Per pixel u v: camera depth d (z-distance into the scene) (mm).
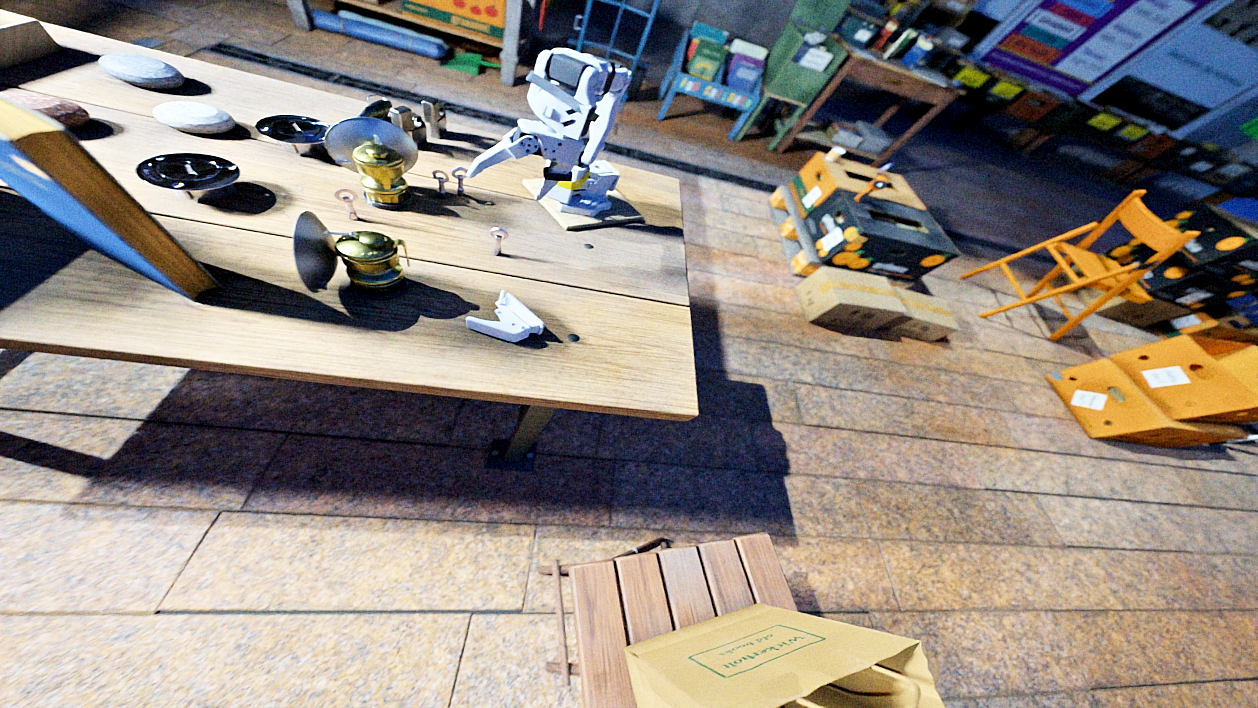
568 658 812
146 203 463
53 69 554
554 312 524
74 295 380
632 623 575
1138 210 1829
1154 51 4777
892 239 1736
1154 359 1737
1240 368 1827
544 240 606
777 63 2531
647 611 588
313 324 426
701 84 2518
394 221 548
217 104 599
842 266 1913
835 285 1714
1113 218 1982
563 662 802
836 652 423
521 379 451
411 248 526
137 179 480
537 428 746
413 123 631
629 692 526
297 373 398
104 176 289
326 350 412
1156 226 1740
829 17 2535
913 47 2466
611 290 577
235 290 426
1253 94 5178
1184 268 2358
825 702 483
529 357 471
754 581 653
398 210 563
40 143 255
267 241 474
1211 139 5776
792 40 2416
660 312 576
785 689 370
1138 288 2012
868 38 2451
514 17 2143
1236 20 5158
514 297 521
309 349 408
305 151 577
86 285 389
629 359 509
